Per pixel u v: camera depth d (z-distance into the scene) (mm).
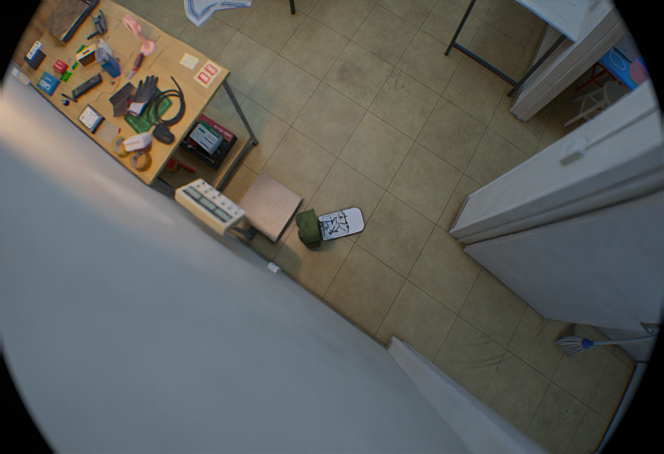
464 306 2181
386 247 2256
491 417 887
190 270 673
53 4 1869
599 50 1539
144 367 265
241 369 402
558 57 1873
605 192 945
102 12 1612
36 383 160
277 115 2437
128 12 1646
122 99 1509
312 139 2401
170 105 1531
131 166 1480
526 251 1601
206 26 2591
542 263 1574
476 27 2580
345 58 2521
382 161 2368
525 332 2144
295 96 2464
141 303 374
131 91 1526
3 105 665
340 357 888
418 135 2403
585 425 2009
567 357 2106
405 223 2286
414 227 2280
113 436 175
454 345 2136
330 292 2204
